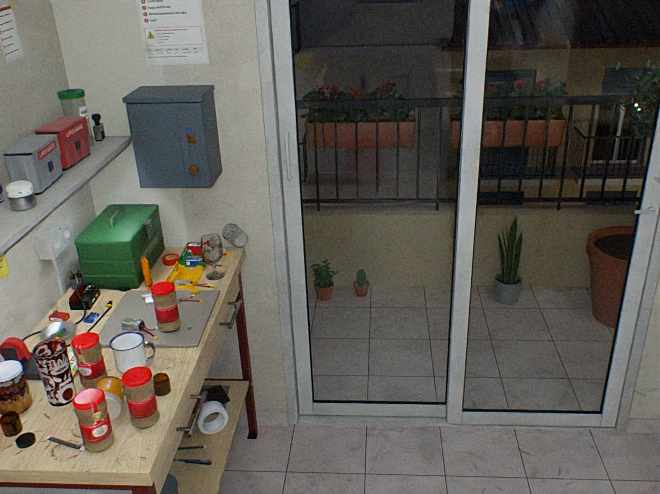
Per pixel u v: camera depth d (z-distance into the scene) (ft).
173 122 6.735
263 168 7.485
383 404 9.116
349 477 8.242
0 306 5.911
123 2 6.772
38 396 5.417
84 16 6.859
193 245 7.626
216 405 7.548
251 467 8.447
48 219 6.760
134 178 7.642
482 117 7.128
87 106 7.291
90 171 6.112
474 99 7.018
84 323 6.411
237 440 8.901
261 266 8.056
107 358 5.871
